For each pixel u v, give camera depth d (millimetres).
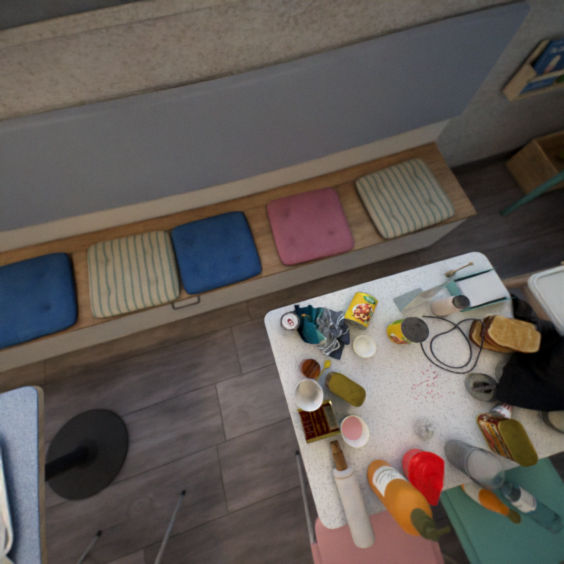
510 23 913
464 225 1752
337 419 750
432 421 748
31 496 712
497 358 796
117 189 1032
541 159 1674
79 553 1281
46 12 616
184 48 742
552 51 1096
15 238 1180
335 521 686
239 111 887
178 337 1558
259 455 1376
